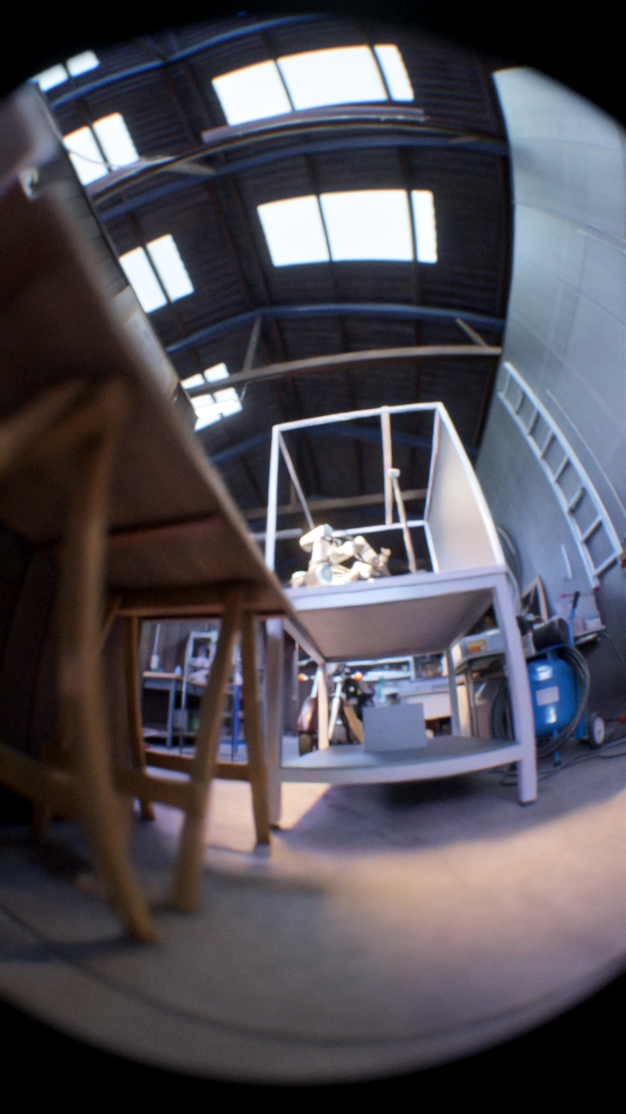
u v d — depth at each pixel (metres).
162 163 1.210
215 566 0.778
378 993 0.108
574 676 1.238
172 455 0.466
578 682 1.209
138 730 0.859
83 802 0.256
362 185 2.368
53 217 0.144
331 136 1.740
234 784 1.597
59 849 0.393
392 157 1.853
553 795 0.658
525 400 2.487
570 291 1.272
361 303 3.987
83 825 0.268
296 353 5.428
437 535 2.214
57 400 0.274
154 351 1.325
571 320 1.420
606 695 1.556
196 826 0.429
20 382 0.313
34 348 0.276
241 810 1.055
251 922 0.297
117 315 0.274
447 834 0.636
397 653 2.071
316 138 1.808
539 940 0.104
